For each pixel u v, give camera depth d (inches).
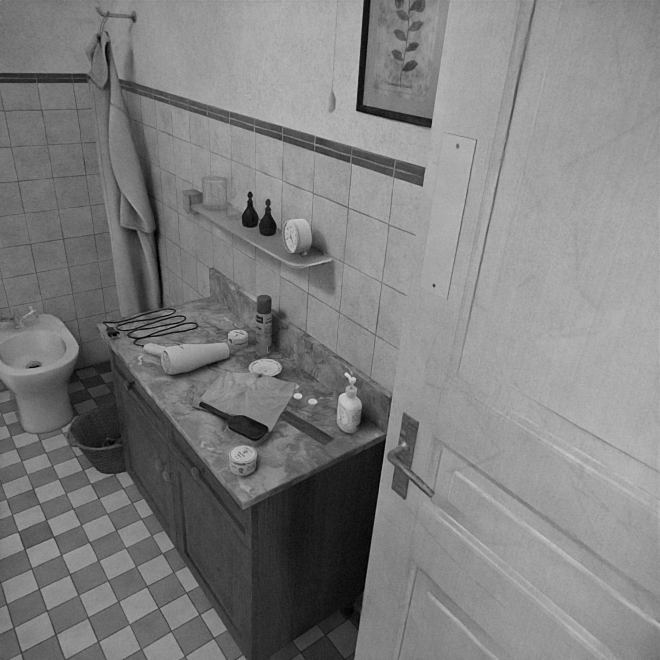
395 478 46.20
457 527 42.28
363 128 51.88
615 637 33.37
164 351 65.49
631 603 32.18
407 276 51.70
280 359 70.88
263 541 54.33
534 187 30.26
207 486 59.62
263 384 65.51
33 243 105.69
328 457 55.28
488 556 40.31
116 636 70.17
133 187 90.71
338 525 61.71
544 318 31.79
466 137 32.56
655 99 24.63
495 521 38.87
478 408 37.20
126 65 91.94
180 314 79.93
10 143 96.70
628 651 33.22
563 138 28.33
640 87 24.98
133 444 80.98
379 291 55.36
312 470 53.80
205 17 68.89
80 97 100.42
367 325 58.21
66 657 67.52
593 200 27.91
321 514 58.69
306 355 67.58
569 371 31.36
